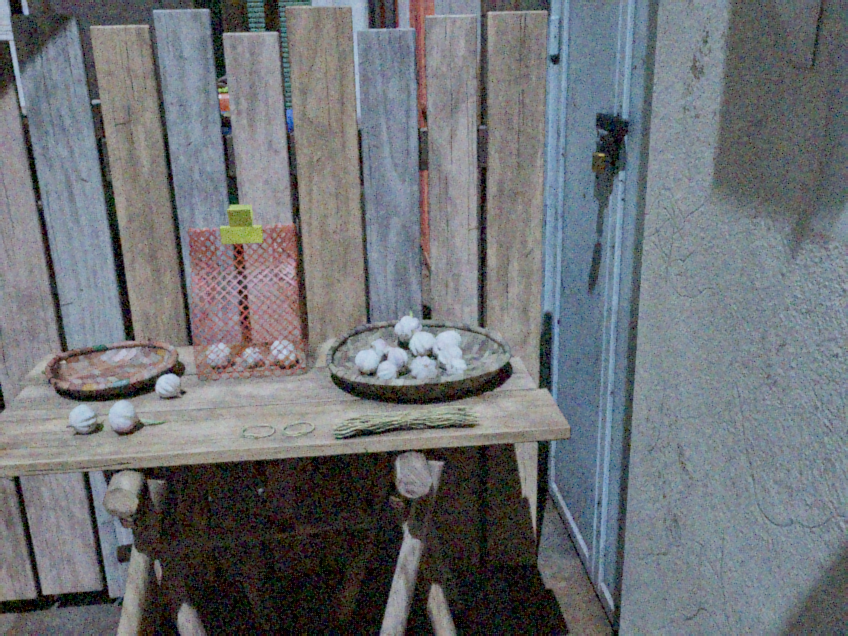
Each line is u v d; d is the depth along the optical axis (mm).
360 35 1506
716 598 946
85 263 1589
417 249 1642
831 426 697
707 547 963
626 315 1569
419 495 1184
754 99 798
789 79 734
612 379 1660
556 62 1920
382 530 1838
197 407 1322
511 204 1632
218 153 1548
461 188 1612
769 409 800
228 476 1760
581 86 1786
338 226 1613
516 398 1323
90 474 1728
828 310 692
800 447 748
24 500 1735
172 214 1578
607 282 1645
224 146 1562
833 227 674
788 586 783
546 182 2021
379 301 1669
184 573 1824
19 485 1740
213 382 1420
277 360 1461
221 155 1549
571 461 2040
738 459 871
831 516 705
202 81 1505
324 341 1602
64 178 1536
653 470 1127
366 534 1662
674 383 1035
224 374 1453
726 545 912
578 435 1961
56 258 1581
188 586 1836
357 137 1564
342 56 1514
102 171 1553
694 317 964
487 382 1390
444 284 1671
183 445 1194
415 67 1533
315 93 1530
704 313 936
